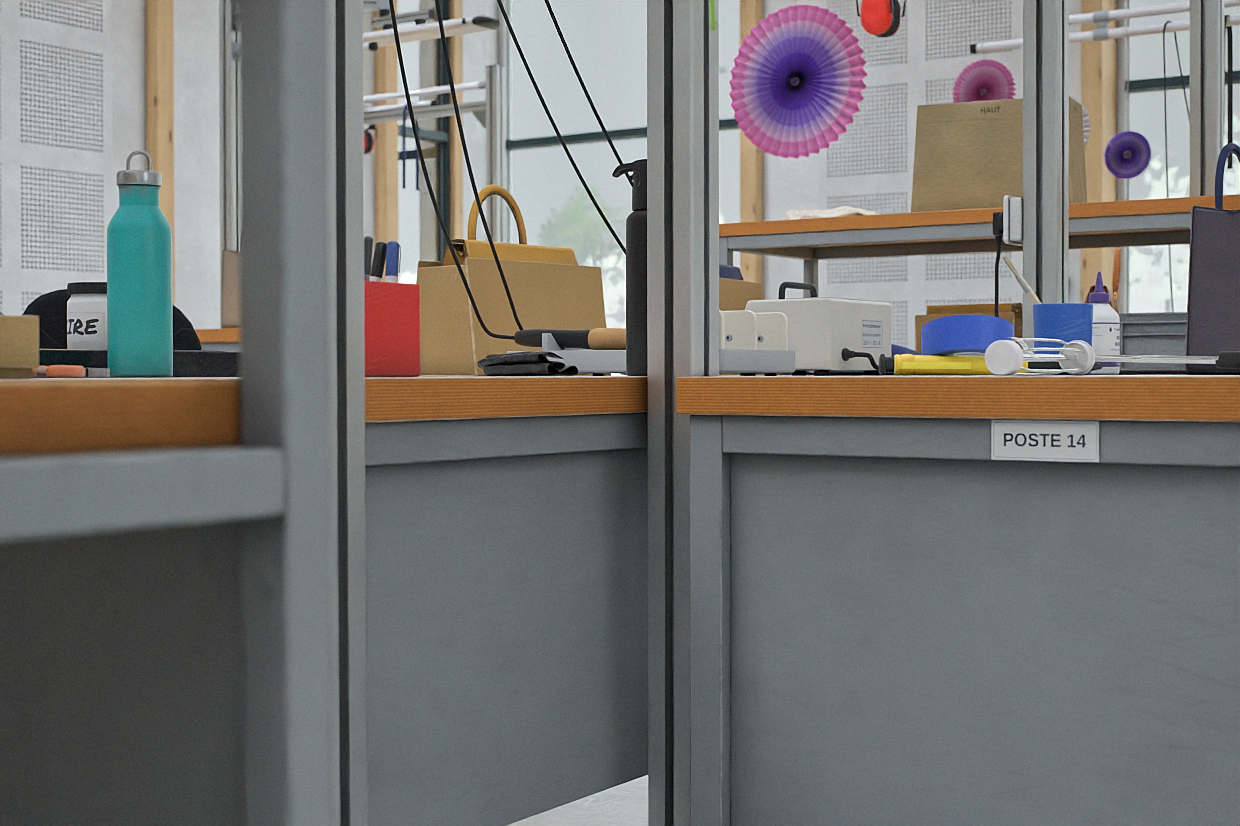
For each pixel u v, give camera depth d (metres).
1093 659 1.591
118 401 0.675
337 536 1.396
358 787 1.420
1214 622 1.529
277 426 0.714
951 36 9.235
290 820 0.717
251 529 0.724
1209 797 1.534
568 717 1.839
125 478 0.642
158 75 8.666
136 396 0.682
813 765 1.758
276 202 0.712
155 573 0.776
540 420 1.760
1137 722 1.569
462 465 1.684
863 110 9.536
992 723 1.648
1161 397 1.523
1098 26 4.945
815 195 9.715
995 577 1.644
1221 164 2.643
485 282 2.684
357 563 1.417
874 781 1.720
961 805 1.668
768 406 1.747
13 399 0.634
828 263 9.679
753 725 1.797
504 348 2.702
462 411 1.639
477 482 1.704
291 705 0.716
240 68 0.722
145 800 0.784
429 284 2.710
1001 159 3.526
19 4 8.075
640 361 2.033
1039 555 1.619
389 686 1.598
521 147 11.057
